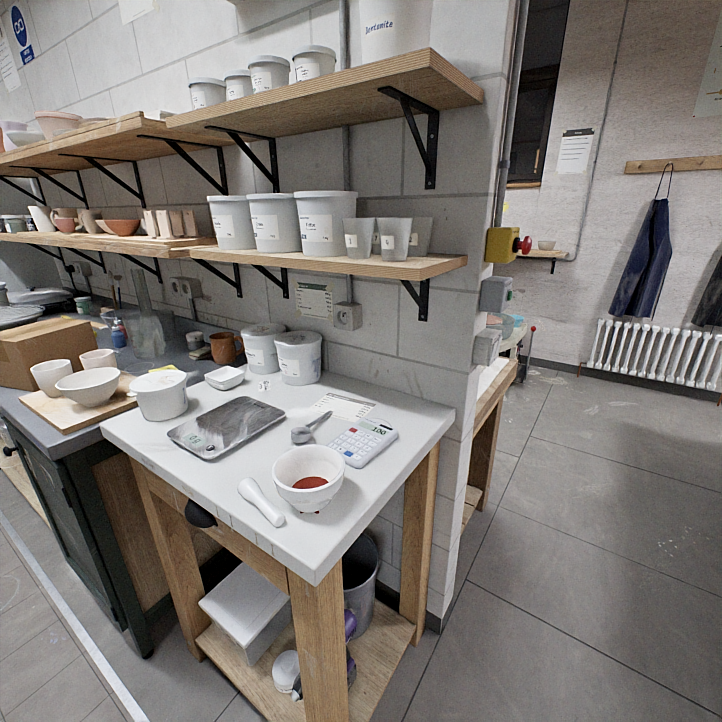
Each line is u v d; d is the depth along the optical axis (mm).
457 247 803
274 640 1140
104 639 1257
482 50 664
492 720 1048
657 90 2412
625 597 1377
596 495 1869
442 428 869
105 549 1008
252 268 1208
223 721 1051
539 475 2014
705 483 1944
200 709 1077
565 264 3026
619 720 1045
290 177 1000
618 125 2574
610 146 2633
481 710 1069
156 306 1661
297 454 663
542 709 1070
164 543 986
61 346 1131
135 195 1418
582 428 2444
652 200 2562
